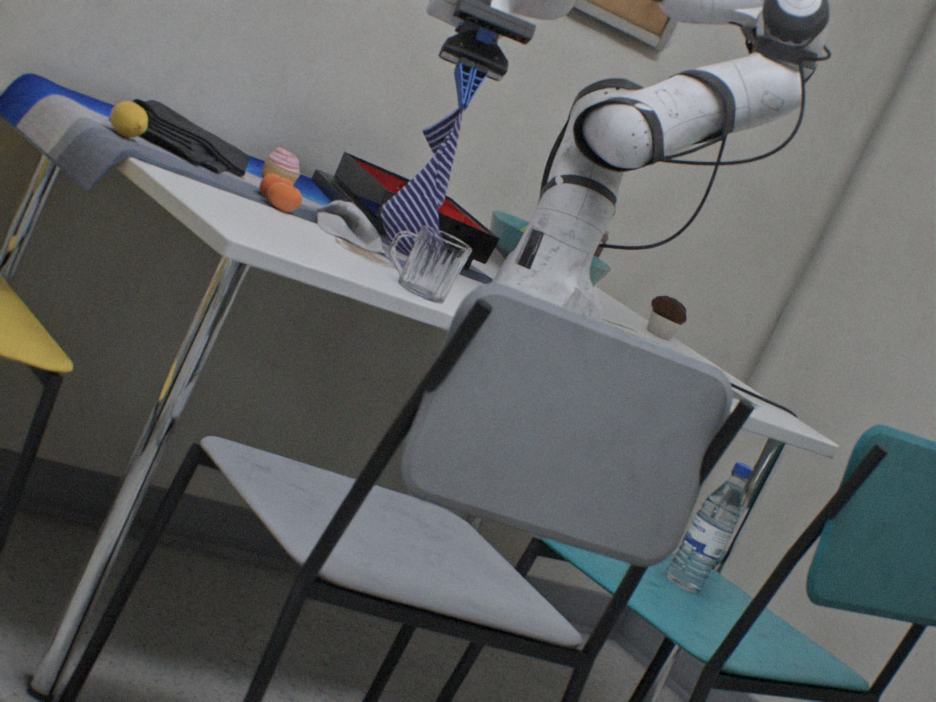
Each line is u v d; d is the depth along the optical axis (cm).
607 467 253.0
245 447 283.6
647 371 252.7
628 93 305.7
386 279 294.3
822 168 431.0
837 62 420.8
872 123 433.7
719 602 325.2
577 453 250.2
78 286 346.1
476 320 234.3
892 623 401.5
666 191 409.7
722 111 309.2
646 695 358.2
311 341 377.5
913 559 299.8
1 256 324.7
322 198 342.2
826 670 315.9
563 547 313.8
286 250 278.4
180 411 279.8
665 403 255.3
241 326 367.7
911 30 428.7
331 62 355.1
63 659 285.8
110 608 282.9
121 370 357.6
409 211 312.2
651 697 358.2
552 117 386.4
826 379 428.9
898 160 428.1
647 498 257.3
